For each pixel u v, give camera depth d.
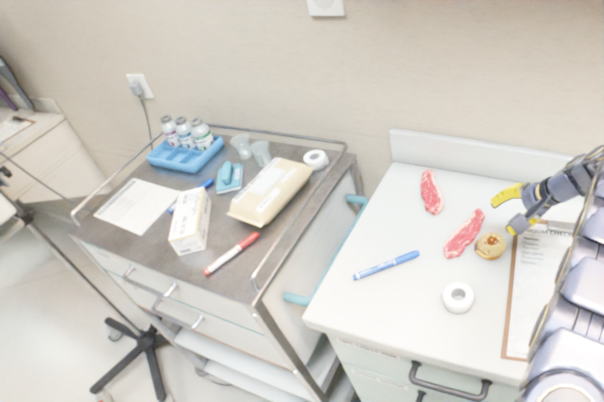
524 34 0.719
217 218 0.875
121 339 1.651
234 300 0.723
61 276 1.924
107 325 1.582
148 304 1.017
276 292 0.797
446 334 0.681
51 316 1.738
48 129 1.356
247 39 0.906
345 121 0.996
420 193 0.930
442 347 0.664
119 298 1.816
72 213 0.861
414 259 0.798
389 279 0.766
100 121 1.351
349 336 0.700
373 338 0.681
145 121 1.257
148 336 1.497
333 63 0.888
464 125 0.901
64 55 1.150
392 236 0.842
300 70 0.927
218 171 0.998
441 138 0.923
